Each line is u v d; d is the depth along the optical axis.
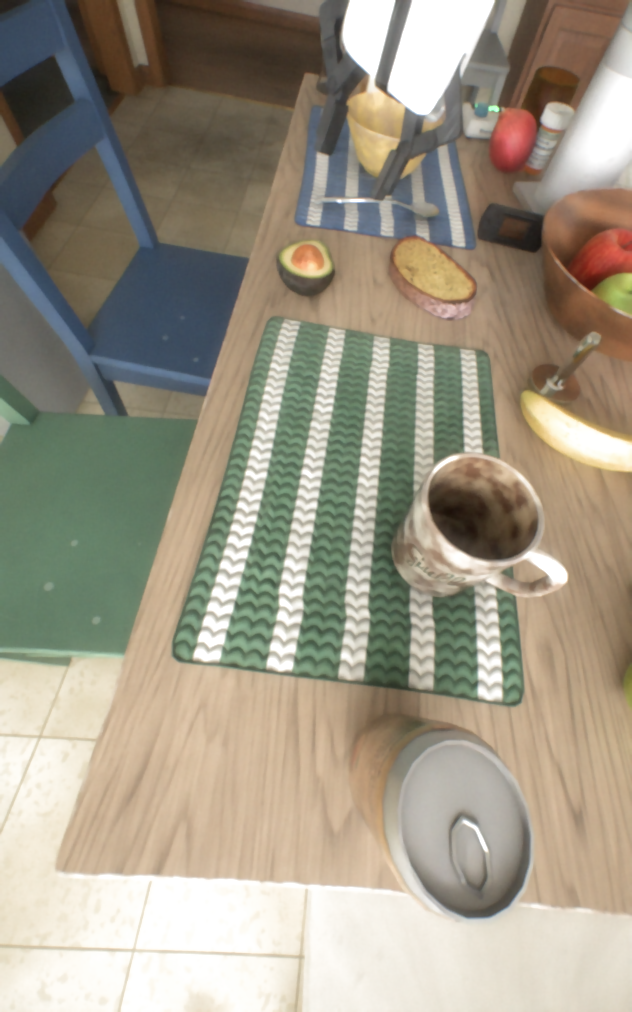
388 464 0.374
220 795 0.248
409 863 0.148
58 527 0.611
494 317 0.497
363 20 0.324
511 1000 0.431
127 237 1.667
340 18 0.342
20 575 0.573
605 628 0.324
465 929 0.451
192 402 1.307
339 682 0.284
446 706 0.284
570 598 0.333
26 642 0.534
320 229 0.546
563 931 0.460
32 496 0.629
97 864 0.229
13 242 0.600
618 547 0.361
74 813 0.237
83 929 0.736
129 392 1.299
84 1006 0.695
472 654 0.301
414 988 0.427
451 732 0.178
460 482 0.297
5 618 0.545
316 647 0.291
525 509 0.265
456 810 0.160
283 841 0.241
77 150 0.719
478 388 0.433
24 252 0.619
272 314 0.456
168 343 0.811
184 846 0.235
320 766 0.260
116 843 0.233
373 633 0.301
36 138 0.647
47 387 1.097
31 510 0.619
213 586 0.303
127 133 2.041
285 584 0.311
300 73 2.619
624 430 0.430
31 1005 0.689
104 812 0.239
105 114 0.756
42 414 0.701
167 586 0.303
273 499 0.344
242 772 0.254
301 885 0.233
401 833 0.152
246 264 0.957
